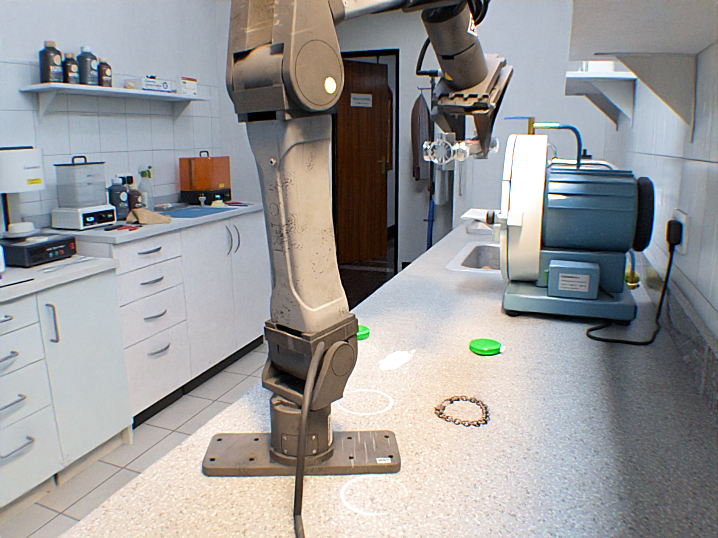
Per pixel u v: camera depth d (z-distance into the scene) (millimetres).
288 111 455
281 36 440
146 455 2198
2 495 1654
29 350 1751
